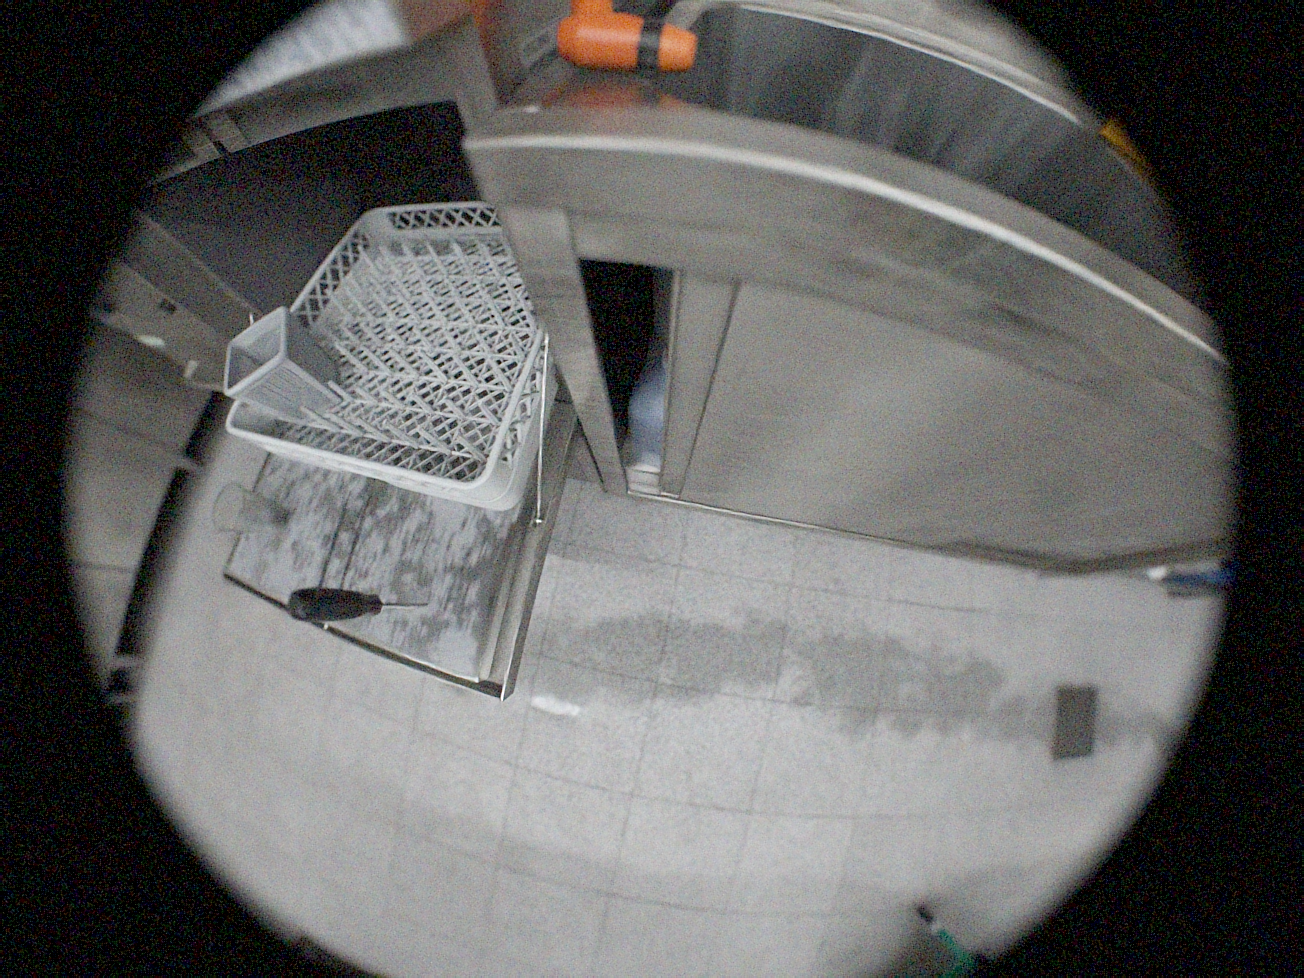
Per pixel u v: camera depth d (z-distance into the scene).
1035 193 0.366
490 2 0.119
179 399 0.824
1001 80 0.278
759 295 0.234
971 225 0.128
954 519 0.551
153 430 0.753
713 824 0.725
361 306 0.495
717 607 0.895
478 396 0.502
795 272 0.200
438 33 0.121
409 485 0.418
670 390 0.394
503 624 0.441
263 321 0.373
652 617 0.888
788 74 0.369
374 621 0.403
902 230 0.144
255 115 0.148
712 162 0.139
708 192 0.154
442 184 0.682
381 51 0.097
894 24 0.303
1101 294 0.126
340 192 0.467
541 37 0.169
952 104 0.333
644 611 0.892
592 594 0.904
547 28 0.170
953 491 0.450
